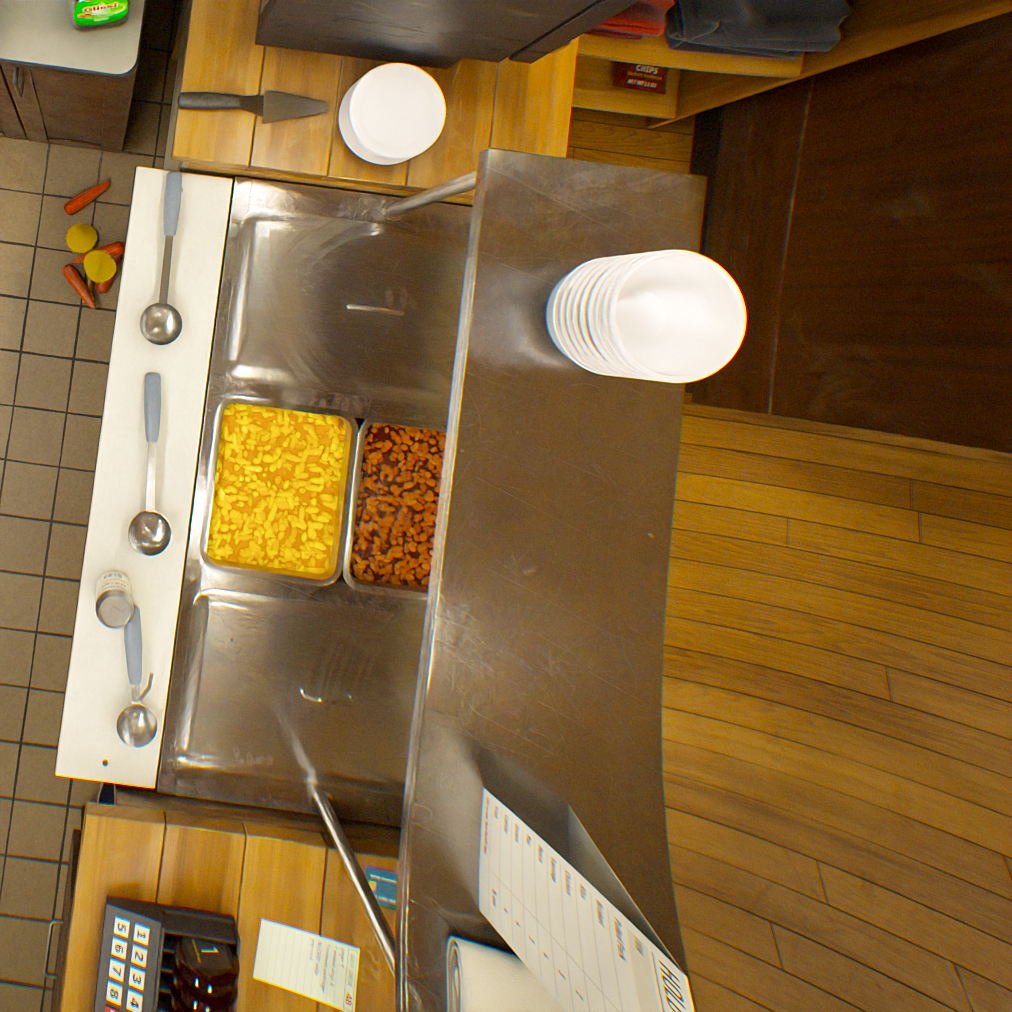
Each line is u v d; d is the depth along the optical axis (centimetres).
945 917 229.9
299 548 149.4
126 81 159.9
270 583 147.2
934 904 230.0
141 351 149.3
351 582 146.9
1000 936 229.9
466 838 104.4
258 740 145.3
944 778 231.1
